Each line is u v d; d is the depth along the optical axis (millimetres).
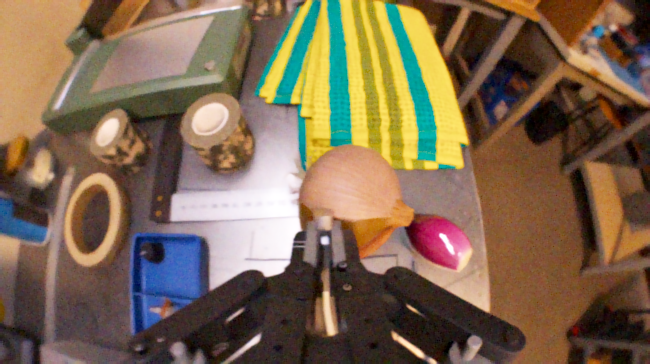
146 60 209
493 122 1270
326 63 243
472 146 1233
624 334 526
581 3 350
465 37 1150
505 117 926
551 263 1000
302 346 56
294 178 220
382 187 144
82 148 229
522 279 978
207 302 74
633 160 1328
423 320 87
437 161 224
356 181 139
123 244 190
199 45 216
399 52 256
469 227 208
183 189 214
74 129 229
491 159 1210
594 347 643
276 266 194
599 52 526
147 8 344
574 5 379
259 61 271
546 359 797
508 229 1073
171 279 182
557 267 989
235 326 86
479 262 196
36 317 144
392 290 84
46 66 210
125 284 179
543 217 1096
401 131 224
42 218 176
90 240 190
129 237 195
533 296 942
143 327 162
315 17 290
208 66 197
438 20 1127
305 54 262
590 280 941
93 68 216
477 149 1187
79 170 218
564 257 1008
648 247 885
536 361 803
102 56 223
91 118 217
